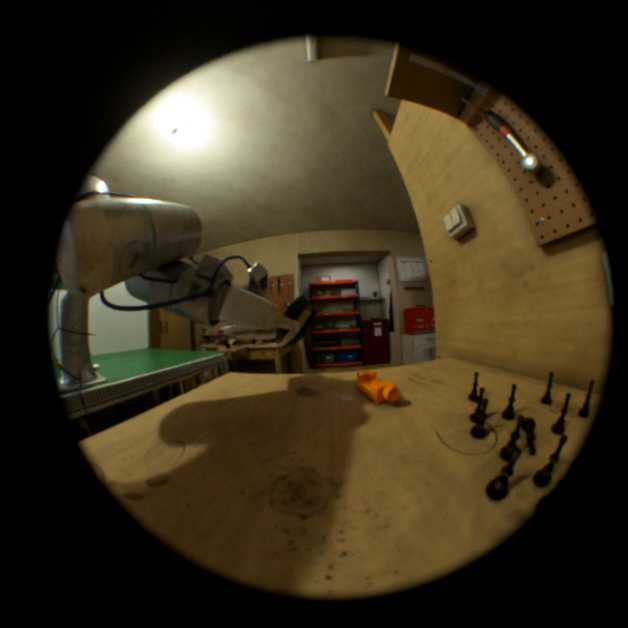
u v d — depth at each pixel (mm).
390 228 2073
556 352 94
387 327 3053
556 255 83
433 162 297
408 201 1443
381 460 98
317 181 1195
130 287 125
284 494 68
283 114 498
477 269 271
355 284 3374
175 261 169
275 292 2060
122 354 511
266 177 1053
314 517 51
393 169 1017
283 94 352
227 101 288
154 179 565
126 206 51
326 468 96
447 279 389
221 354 800
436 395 191
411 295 2086
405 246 2117
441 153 250
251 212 1506
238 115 417
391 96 130
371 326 3055
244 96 296
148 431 85
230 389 256
